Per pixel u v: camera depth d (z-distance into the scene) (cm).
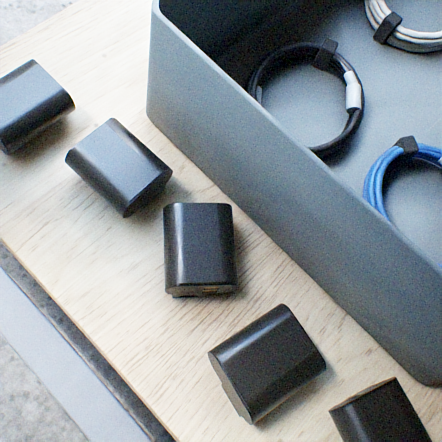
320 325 38.9
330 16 50.2
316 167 30.5
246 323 38.2
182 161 42.6
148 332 37.1
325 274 37.7
